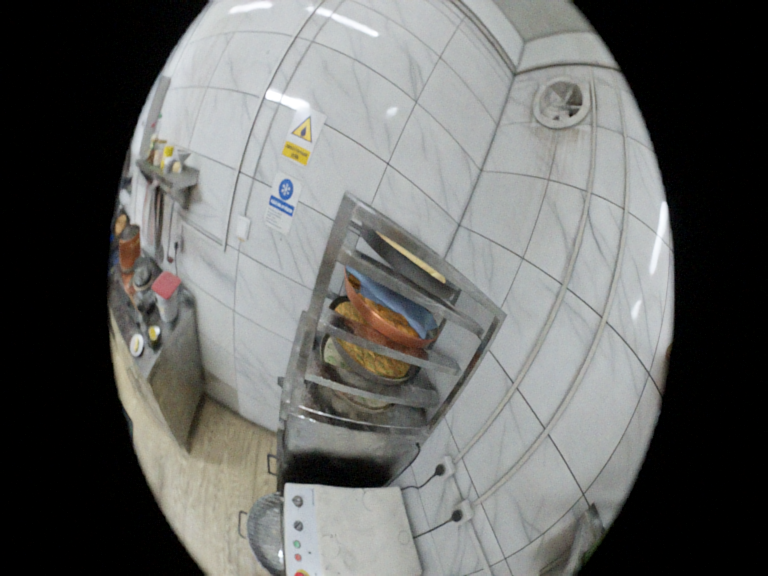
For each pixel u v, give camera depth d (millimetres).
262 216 668
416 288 437
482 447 473
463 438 555
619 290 174
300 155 632
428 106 684
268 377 961
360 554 339
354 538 385
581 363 265
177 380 423
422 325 604
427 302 440
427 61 587
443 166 810
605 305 220
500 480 357
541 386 368
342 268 864
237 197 591
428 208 870
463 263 842
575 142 316
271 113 516
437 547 398
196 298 640
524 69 532
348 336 416
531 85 517
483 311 662
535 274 480
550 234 441
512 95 667
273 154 591
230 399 939
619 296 173
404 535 457
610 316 198
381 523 476
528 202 547
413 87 635
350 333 415
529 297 486
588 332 264
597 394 189
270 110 508
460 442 559
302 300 862
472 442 507
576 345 294
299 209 715
